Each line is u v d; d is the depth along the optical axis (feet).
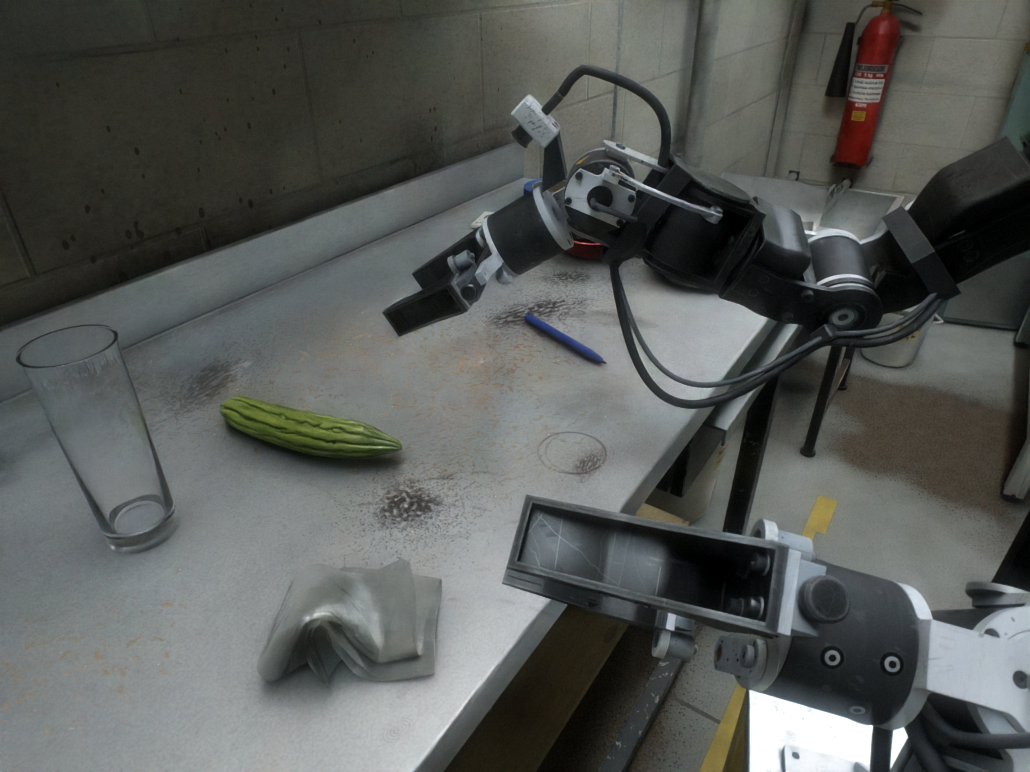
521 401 2.185
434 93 3.646
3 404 2.230
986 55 8.312
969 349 8.337
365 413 2.144
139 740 1.244
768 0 7.774
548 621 1.534
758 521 0.745
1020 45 8.091
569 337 2.473
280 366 2.407
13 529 1.725
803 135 9.886
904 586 0.864
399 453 1.965
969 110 8.653
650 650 4.790
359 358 2.445
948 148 8.961
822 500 6.070
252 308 2.823
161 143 2.513
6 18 2.017
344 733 1.249
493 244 1.794
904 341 7.792
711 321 2.640
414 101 3.539
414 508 1.765
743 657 0.807
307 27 2.882
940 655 0.772
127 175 2.445
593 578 0.737
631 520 0.714
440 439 2.019
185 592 1.540
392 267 3.175
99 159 2.350
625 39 5.229
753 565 0.655
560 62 4.572
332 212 3.188
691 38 6.269
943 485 6.211
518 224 1.764
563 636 4.053
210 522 1.734
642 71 5.630
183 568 1.602
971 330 8.757
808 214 3.406
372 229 3.438
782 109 9.660
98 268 2.456
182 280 2.653
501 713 3.643
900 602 0.825
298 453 1.974
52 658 1.397
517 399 2.196
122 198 2.454
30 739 1.248
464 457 1.943
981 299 8.630
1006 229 1.557
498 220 1.796
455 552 1.630
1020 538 1.584
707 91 6.311
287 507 1.777
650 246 1.800
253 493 1.827
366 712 1.284
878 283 1.715
